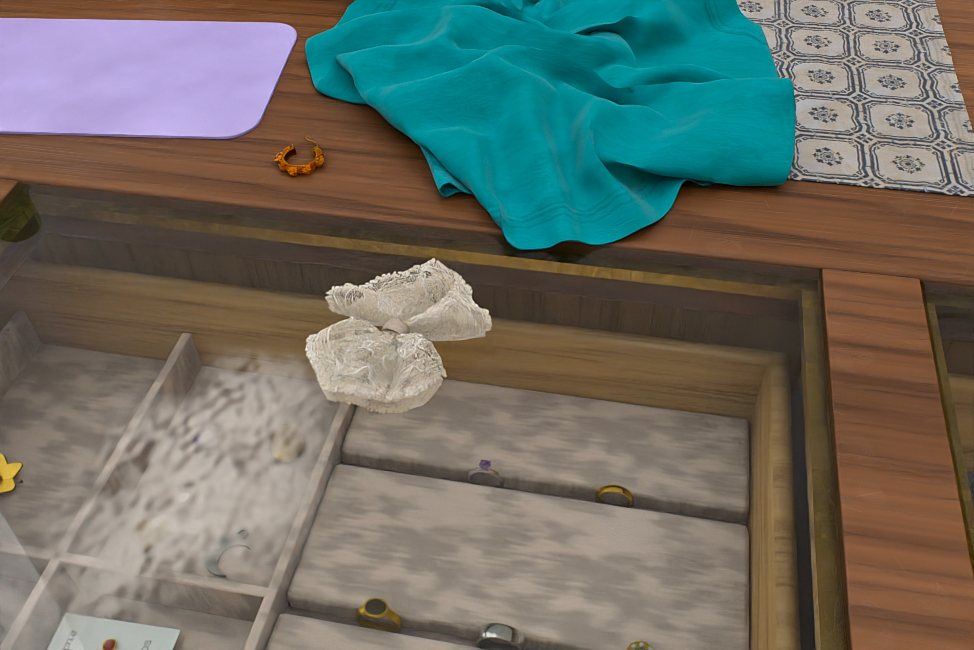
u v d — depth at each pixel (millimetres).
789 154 484
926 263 448
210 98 563
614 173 487
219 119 546
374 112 551
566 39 548
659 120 508
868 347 411
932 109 537
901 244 458
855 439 376
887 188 488
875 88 554
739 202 484
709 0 594
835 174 497
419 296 432
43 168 520
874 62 574
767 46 586
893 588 331
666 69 534
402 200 492
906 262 449
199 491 366
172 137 537
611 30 572
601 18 576
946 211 474
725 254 456
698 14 594
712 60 572
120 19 639
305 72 584
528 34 553
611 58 554
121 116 551
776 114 494
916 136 519
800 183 493
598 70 553
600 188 473
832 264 449
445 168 500
